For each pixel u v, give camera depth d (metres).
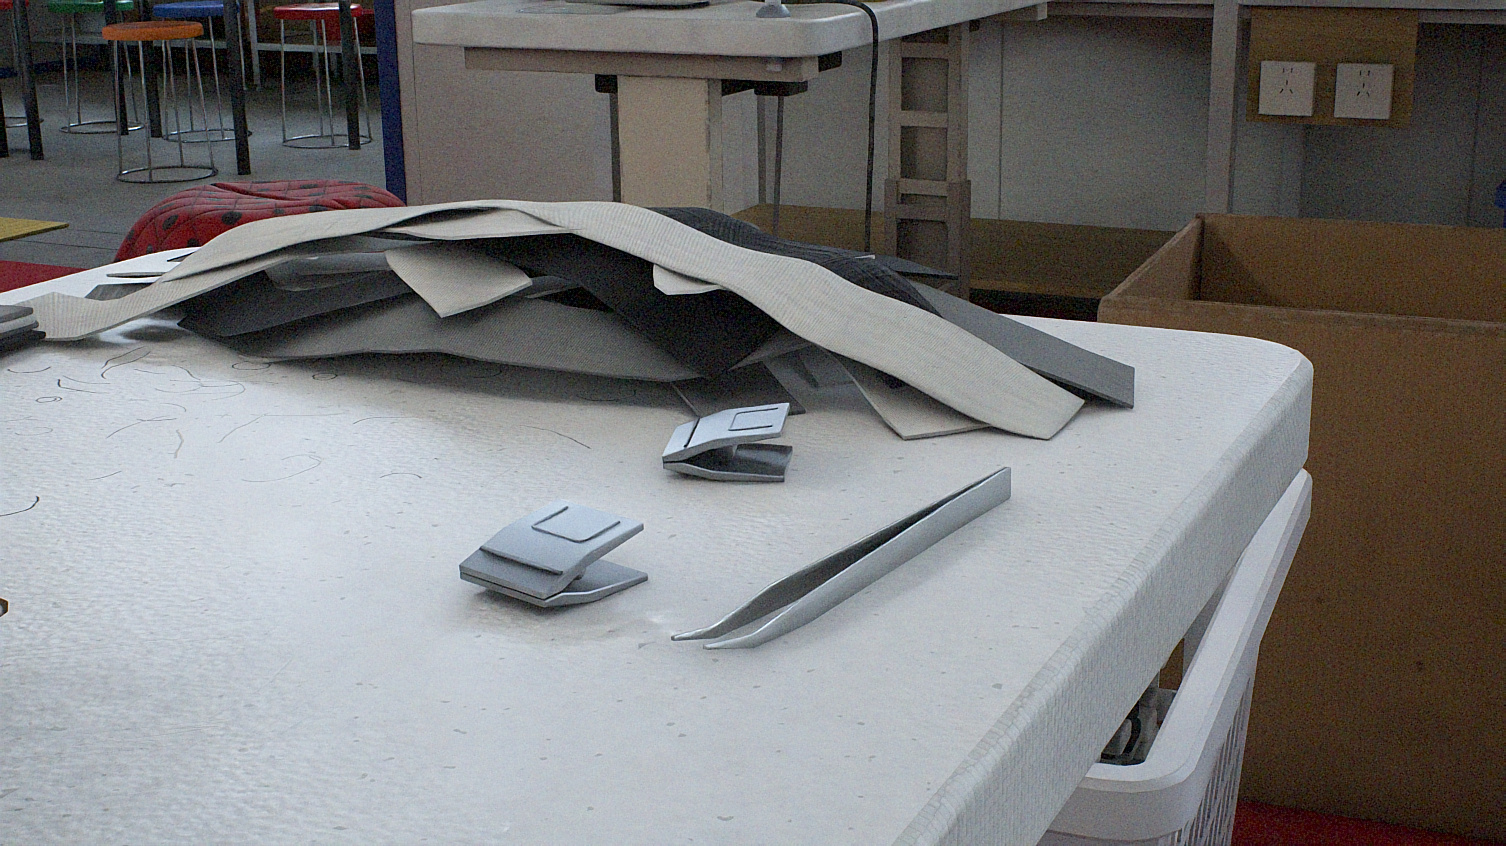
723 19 2.199
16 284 4.546
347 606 0.493
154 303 0.765
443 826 0.381
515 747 0.414
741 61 2.266
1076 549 0.526
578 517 0.510
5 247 4.992
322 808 0.389
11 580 0.515
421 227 0.742
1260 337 1.876
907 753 0.409
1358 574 1.899
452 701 0.437
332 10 6.500
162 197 5.695
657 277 0.671
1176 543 0.540
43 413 0.670
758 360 0.657
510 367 0.721
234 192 2.847
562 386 0.694
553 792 0.394
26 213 5.470
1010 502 0.564
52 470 0.607
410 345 0.687
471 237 0.696
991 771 0.408
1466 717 1.894
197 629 0.480
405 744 0.416
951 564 0.516
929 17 2.466
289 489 0.585
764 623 0.479
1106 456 0.605
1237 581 1.221
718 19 2.201
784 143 4.389
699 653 0.461
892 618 0.480
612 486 0.584
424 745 0.416
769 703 0.434
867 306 0.660
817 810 0.385
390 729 0.424
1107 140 4.066
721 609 0.488
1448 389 1.821
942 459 0.605
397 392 0.690
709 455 0.599
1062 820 0.975
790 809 0.386
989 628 0.473
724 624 0.469
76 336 0.754
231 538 0.544
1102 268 3.614
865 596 0.495
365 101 6.747
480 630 0.477
